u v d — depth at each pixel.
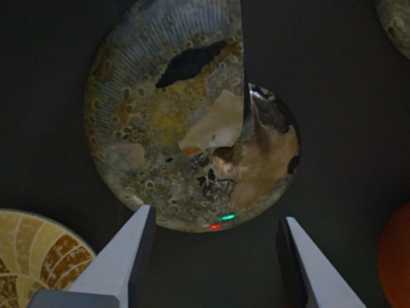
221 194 0.185
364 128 0.196
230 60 0.148
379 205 0.217
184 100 0.155
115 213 0.206
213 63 0.149
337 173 0.206
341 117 0.192
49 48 0.168
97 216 0.206
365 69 0.183
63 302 0.069
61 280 0.195
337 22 0.173
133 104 0.158
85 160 0.191
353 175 0.207
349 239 0.226
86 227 0.208
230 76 0.150
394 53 0.181
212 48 0.148
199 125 0.161
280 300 0.242
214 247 0.221
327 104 0.189
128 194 0.182
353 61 0.181
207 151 0.172
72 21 0.164
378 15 0.171
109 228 0.210
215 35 0.146
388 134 0.199
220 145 0.170
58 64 0.171
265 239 0.221
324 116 0.192
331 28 0.174
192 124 0.161
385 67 0.183
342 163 0.204
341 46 0.177
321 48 0.177
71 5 0.161
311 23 0.172
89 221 0.207
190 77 0.152
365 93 0.188
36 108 0.178
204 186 0.181
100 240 0.212
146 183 0.176
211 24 0.146
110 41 0.158
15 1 0.159
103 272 0.081
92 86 0.164
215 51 0.148
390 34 0.173
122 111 0.160
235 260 0.226
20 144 0.185
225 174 0.181
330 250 0.228
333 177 0.207
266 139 0.179
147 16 0.151
